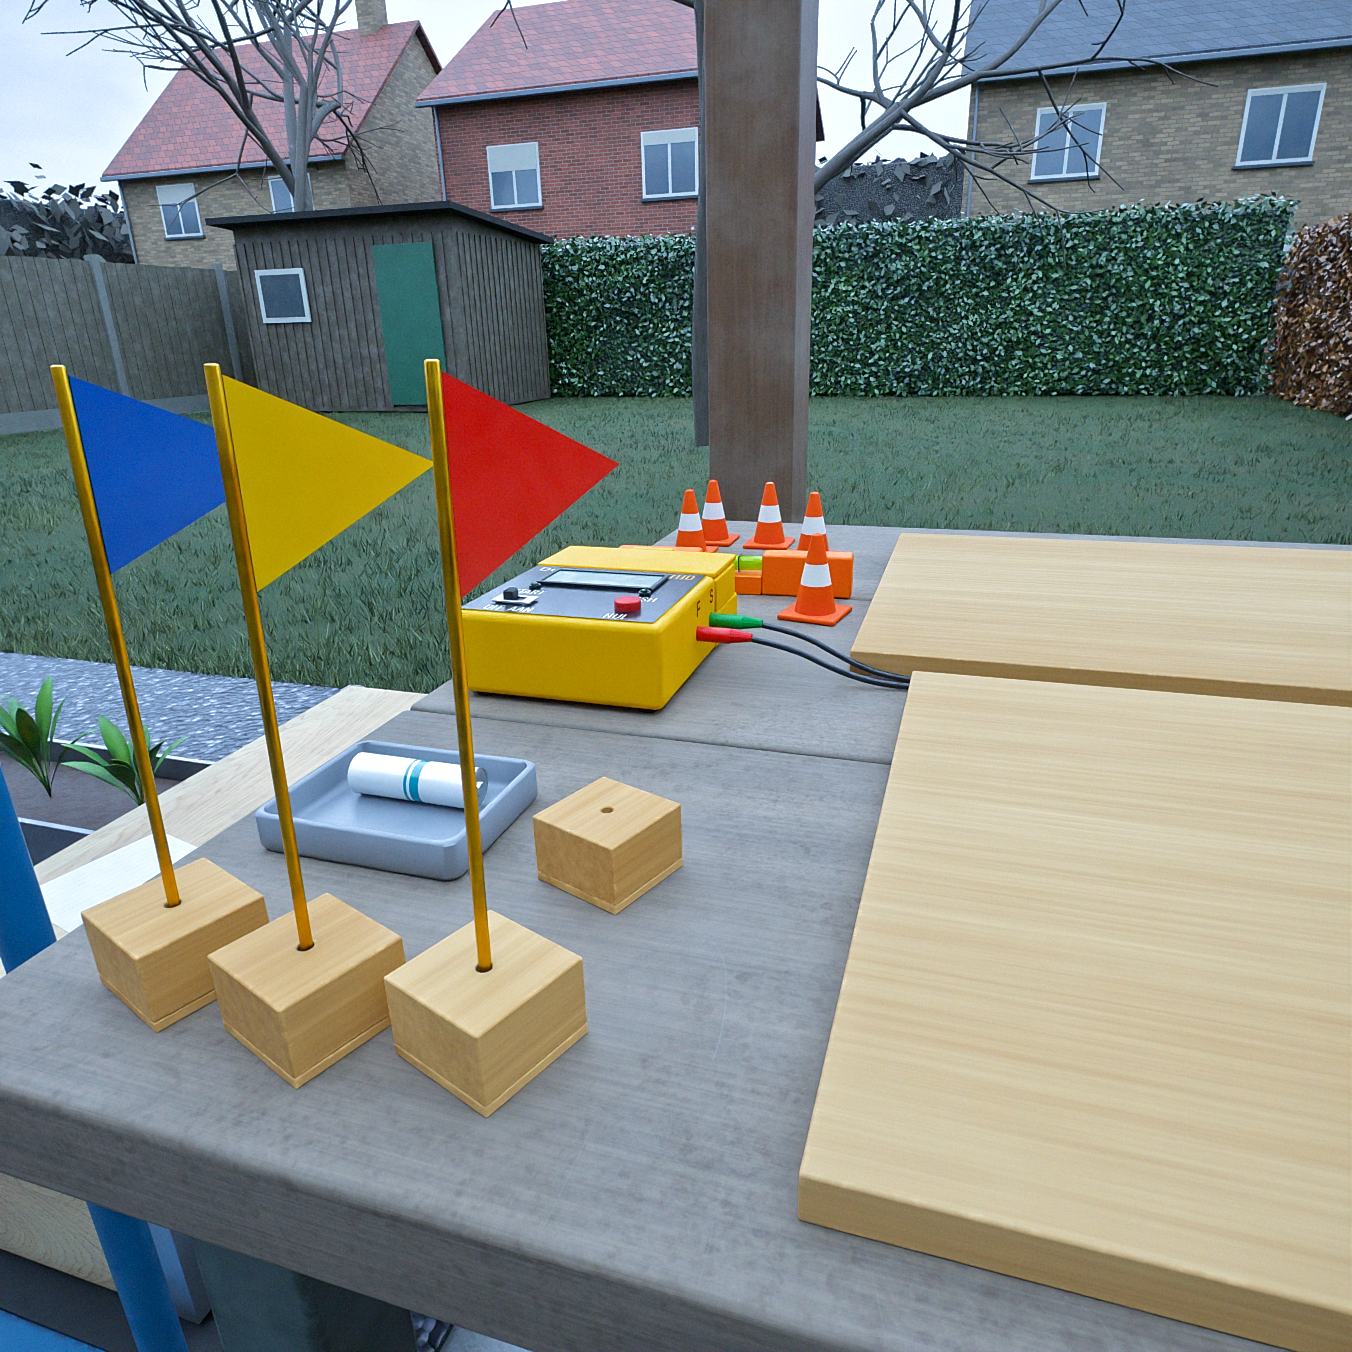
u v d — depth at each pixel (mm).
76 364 10313
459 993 200
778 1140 188
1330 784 299
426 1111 197
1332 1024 198
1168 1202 160
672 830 276
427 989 201
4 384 9576
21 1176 218
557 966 207
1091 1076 186
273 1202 188
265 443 184
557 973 205
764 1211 173
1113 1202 160
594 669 392
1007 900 244
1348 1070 186
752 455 946
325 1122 195
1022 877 253
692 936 252
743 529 753
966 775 311
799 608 519
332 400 11403
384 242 10478
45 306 9918
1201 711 357
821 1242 167
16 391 9701
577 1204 175
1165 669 400
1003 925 234
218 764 990
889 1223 164
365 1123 194
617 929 255
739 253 882
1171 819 281
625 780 339
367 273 10659
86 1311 716
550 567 473
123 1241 534
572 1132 191
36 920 462
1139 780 305
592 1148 187
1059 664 409
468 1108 198
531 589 433
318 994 203
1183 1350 148
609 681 392
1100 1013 203
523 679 405
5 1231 740
